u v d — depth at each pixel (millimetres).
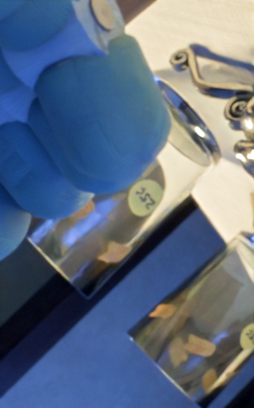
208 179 440
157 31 306
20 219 126
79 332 2258
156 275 2369
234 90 263
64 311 2171
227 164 381
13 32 79
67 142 89
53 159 109
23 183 118
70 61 84
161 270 2374
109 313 2305
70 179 110
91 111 86
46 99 87
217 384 426
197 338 417
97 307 2267
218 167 400
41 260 2714
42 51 84
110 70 86
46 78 86
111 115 86
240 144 238
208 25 258
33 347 2147
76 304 2190
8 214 123
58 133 90
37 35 80
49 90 86
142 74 89
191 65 282
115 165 89
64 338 2230
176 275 2422
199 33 271
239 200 420
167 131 93
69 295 2162
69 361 2273
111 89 86
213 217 520
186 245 2402
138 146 89
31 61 85
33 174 117
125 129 87
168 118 94
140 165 91
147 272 2341
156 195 340
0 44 82
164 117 92
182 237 2379
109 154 88
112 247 333
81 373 2321
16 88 104
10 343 2114
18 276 2712
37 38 80
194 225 2392
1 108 113
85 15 83
